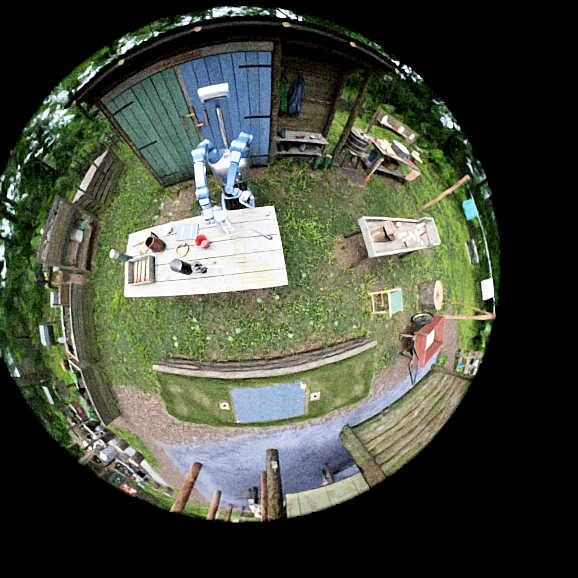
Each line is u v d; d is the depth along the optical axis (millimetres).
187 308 1779
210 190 2124
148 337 1730
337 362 1189
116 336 1765
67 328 1323
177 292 1082
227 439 1240
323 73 610
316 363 1209
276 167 2141
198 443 1212
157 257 1164
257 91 828
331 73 560
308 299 1674
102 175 2032
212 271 1093
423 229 1068
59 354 1726
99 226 2344
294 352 1547
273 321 1659
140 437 1170
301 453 986
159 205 2189
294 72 708
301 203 1953
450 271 1243
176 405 1157
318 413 994
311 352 1454
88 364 1367
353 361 1096
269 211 1157
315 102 1179
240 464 1000
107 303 1901
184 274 1046
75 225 2618
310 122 1602
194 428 1320
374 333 1442
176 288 1090
